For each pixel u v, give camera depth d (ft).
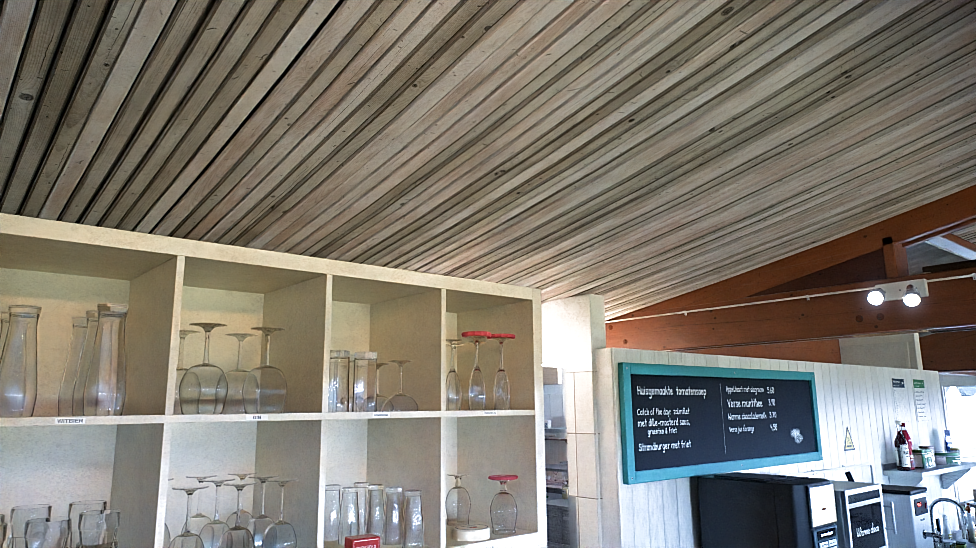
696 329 10.424
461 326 7.918
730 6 4.236
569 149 5.591
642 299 10.613
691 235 8.016
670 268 9.211
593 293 9.892
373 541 5.660
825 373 13.060
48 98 4.151
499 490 7.115
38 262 5.048
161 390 4.774
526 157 5.600
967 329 8.150
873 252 8.659
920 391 16.086
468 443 7.578
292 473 5.648
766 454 11.125
